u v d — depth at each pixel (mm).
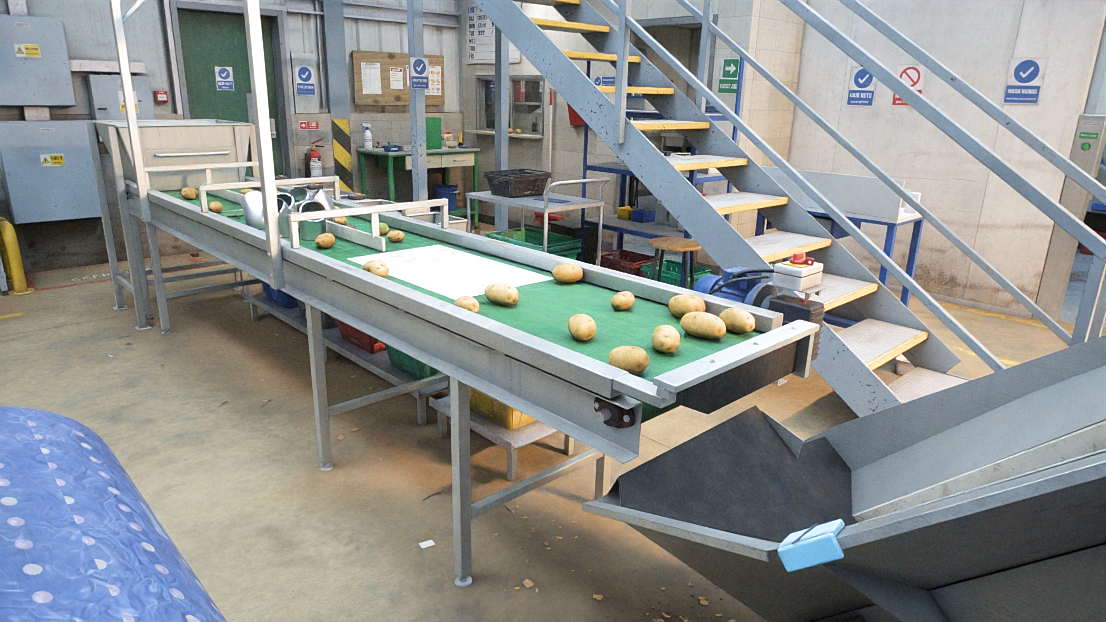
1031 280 4871
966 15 4852
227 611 2002
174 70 5829
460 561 2096
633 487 1547
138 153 3700
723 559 1471
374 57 7001
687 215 3438
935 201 5227
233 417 3175
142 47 5631
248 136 4407
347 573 2174
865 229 5648
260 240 2718
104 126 4149
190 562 2203
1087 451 1411
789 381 3735
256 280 4505
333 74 6762
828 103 5672
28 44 4992
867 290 3465
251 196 3105
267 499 2552
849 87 5522
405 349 2099
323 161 6905
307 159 6709
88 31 5362
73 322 4371
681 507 1573
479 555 2274
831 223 3968
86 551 877
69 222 5569
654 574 2203
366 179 7271
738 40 5280
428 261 2610
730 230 3277
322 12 6559
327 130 6859
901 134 5312
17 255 4873
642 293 2200
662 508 1547
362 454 2881
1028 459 1492
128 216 4089
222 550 2265
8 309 4584
